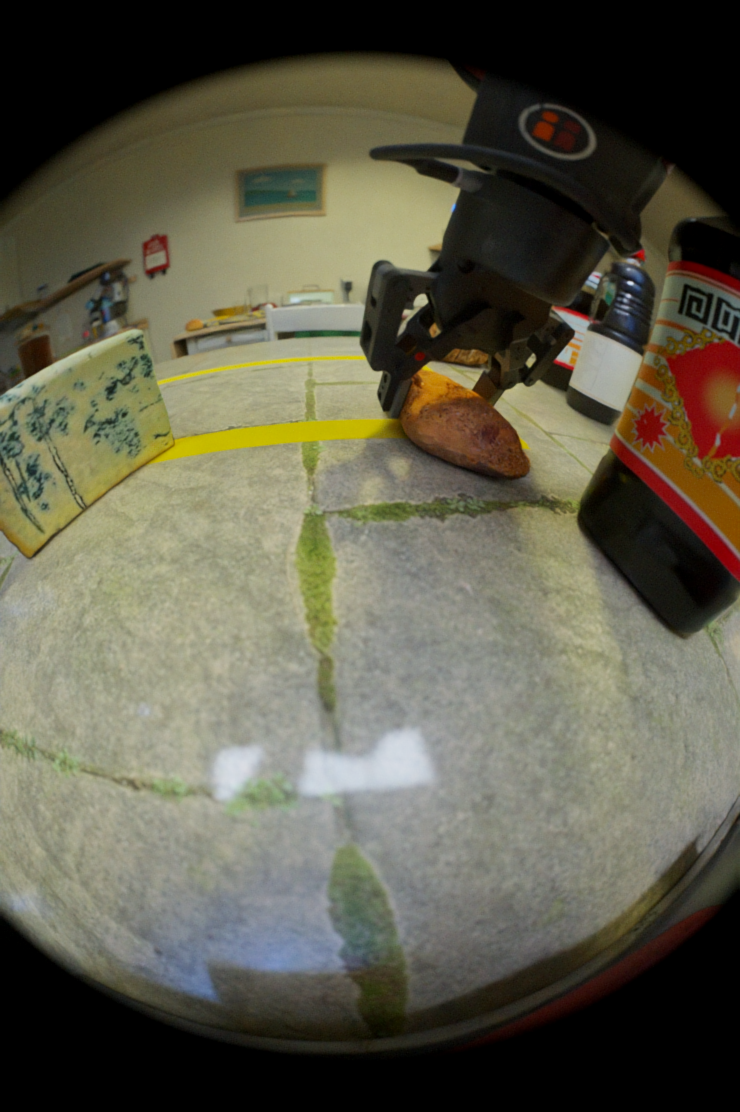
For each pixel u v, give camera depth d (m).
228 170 0.542
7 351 0.737
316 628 0.098
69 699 0.068
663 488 0.081
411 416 0.168
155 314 1.192
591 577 0.116
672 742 0.057
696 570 0.072
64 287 0.643
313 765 0.069
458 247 0.076
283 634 0.096
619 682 0.080
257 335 1.002
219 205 0.744
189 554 0.119
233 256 1.063
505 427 0.146
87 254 0.614
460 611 0.104
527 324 0.108
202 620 0.098
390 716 0.079
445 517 0.139
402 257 1.238
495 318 0.106
